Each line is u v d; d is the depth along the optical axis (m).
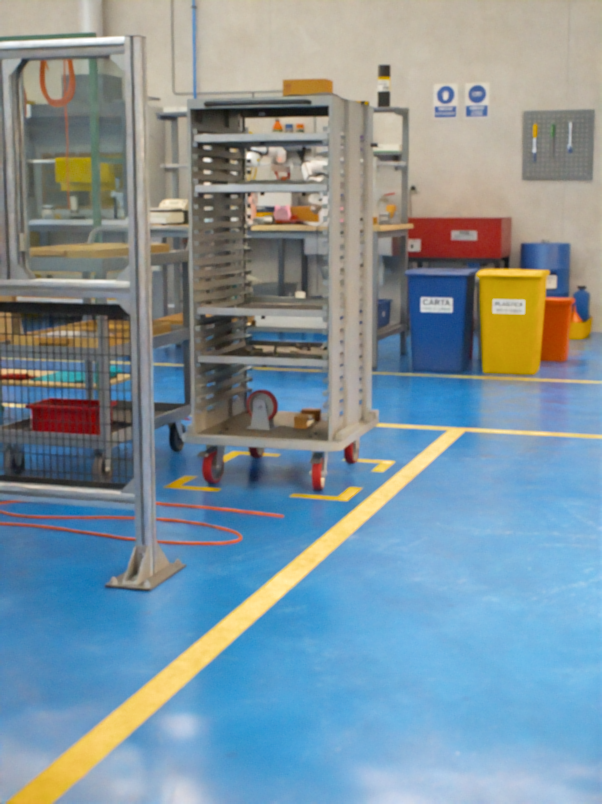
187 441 4.835
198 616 3.347
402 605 3.435
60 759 2.493
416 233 10.133
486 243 9.976
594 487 4.834
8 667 2.984
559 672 2.948
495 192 10.548
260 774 2.427
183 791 2.358
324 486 4.858
